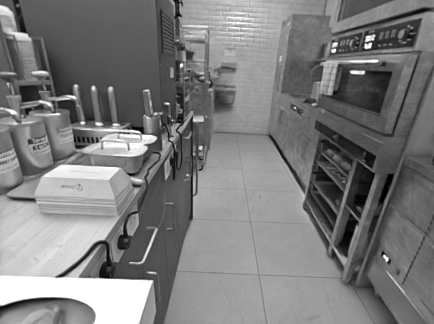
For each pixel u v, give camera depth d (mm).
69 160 807
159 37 948
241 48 4321
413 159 1149
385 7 1204
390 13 1165
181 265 1655
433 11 983
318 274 1641
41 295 288
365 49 1381
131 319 266
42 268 399
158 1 911
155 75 980
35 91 932
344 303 1445
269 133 4933
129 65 966
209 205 2376
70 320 280
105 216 539
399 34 1082
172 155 1171
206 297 1437
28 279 307
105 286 303
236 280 1562
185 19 4156
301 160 2740
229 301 1420
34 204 568
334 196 2030
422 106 1104
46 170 713
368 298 1485
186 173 1711
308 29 3539
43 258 418
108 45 938
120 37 927
